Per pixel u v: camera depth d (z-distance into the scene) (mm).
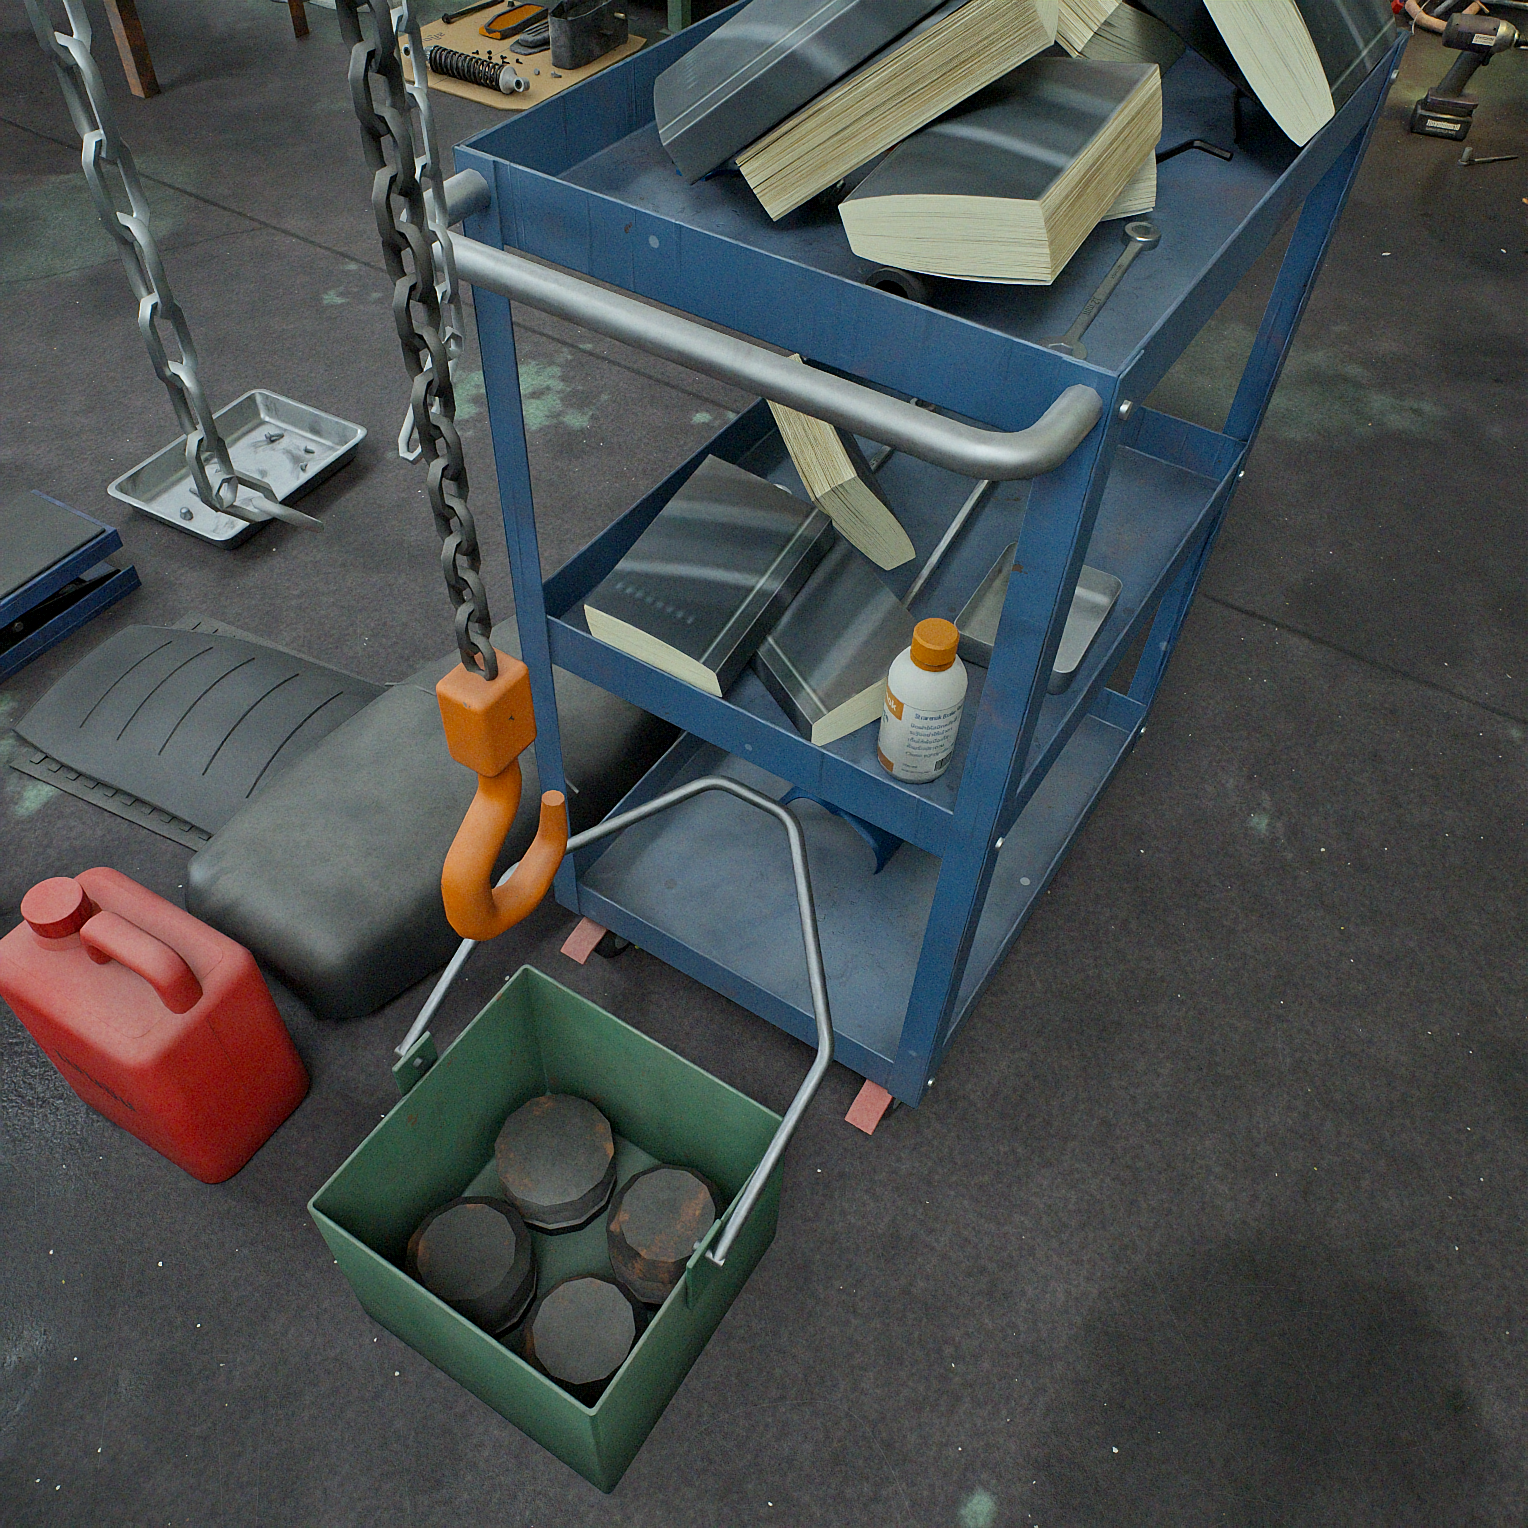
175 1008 1005
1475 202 2588
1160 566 1104
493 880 1308
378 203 404
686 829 1325
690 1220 1066
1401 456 1992
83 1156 1175
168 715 1457
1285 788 1529
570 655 981
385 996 1260
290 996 1292
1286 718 1606
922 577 1066
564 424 1959
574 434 1943
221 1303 1095
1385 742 1586
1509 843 1487
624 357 2089
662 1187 1083
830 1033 921
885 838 1276
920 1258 1144
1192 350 2172
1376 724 1606
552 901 1381
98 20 2924
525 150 766
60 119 2581
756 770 1382
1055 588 686
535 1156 1109
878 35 696
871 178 678
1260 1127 1240
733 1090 1003
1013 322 707
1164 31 843
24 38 2840
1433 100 2745
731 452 1162
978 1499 1020
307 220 2348
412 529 1781
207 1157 1113
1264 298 2298
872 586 982
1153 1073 1274
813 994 931
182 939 1053
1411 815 1509
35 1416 1032
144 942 990
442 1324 926
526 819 1325
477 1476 1016
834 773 895
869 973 1219
